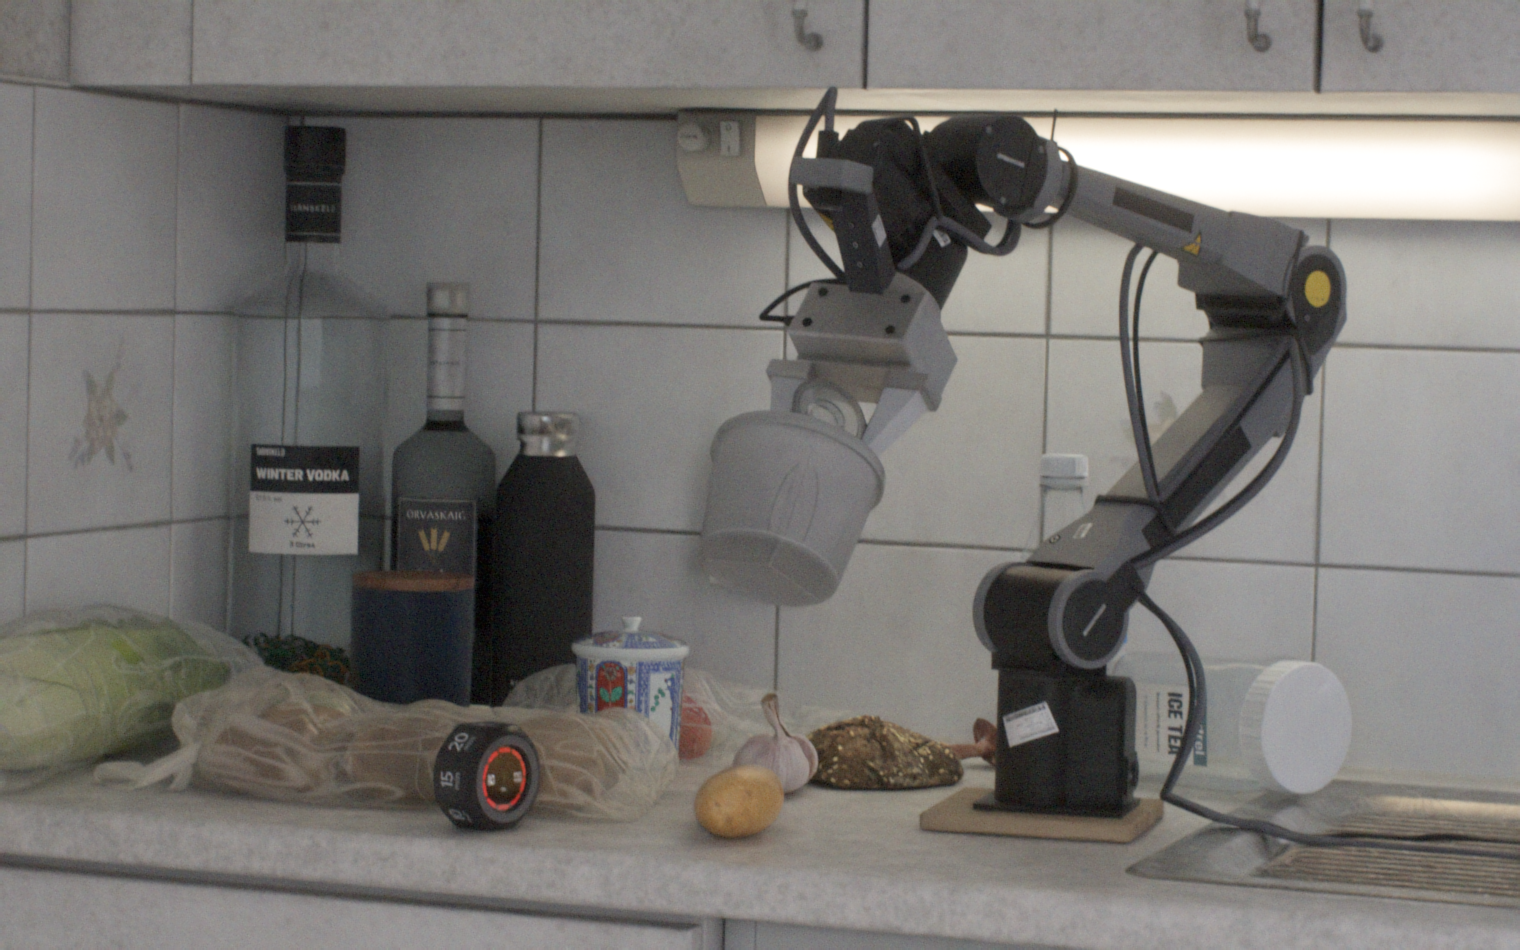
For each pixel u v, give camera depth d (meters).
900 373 2.186
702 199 2.756
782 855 2.192
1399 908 2.059
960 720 2.754
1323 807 2.494
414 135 2.892
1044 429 2.725
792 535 2.094
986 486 2.740
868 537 2.774
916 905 2.108
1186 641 2.338
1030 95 2.431
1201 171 2.599
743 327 2.805
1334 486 2.649
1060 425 2.718
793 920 2.136
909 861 2.183
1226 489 2.677
